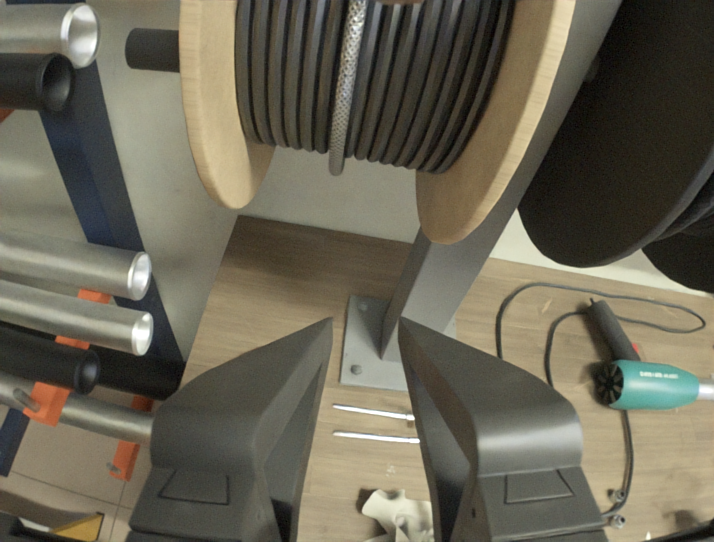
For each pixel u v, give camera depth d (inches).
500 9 7.14
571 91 10.67
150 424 32.89
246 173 11.34
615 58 9.85
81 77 18.81
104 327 22.11
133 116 23.02
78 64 14.19
